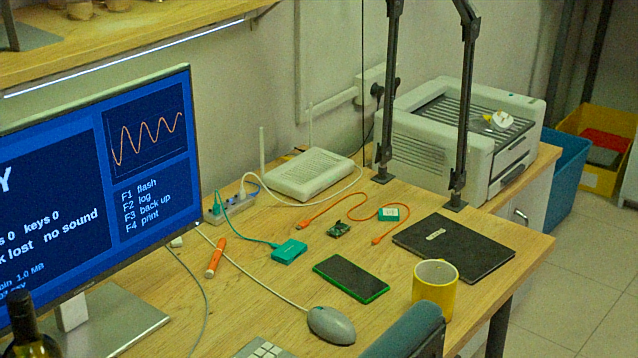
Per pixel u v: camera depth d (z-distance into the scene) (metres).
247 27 1.712
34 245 1.149
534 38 3.096
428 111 2.096
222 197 1.741
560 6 3.200
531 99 2.076
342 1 1.967
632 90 3.479
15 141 1.065
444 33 2.471
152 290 1.441
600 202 3.177
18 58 1.072
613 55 3.469
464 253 1.538
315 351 1.300
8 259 1.122
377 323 1.365
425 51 2.410
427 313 1.054
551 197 2.792
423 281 1.317
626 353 2.395
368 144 2.250
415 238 1.583
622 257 2.838
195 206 1.406
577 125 3.559
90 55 1.113
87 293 1.433
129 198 1.268
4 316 1.152
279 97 1.888
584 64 3.565
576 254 2.848
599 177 3.198
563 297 2.625
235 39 1.693
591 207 3.141
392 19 1.615
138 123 1.229
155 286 1.452
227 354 1.292
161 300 1.416
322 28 1.937
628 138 3.420
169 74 1.248
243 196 1.691
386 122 1.740
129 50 1.191
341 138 2.183
